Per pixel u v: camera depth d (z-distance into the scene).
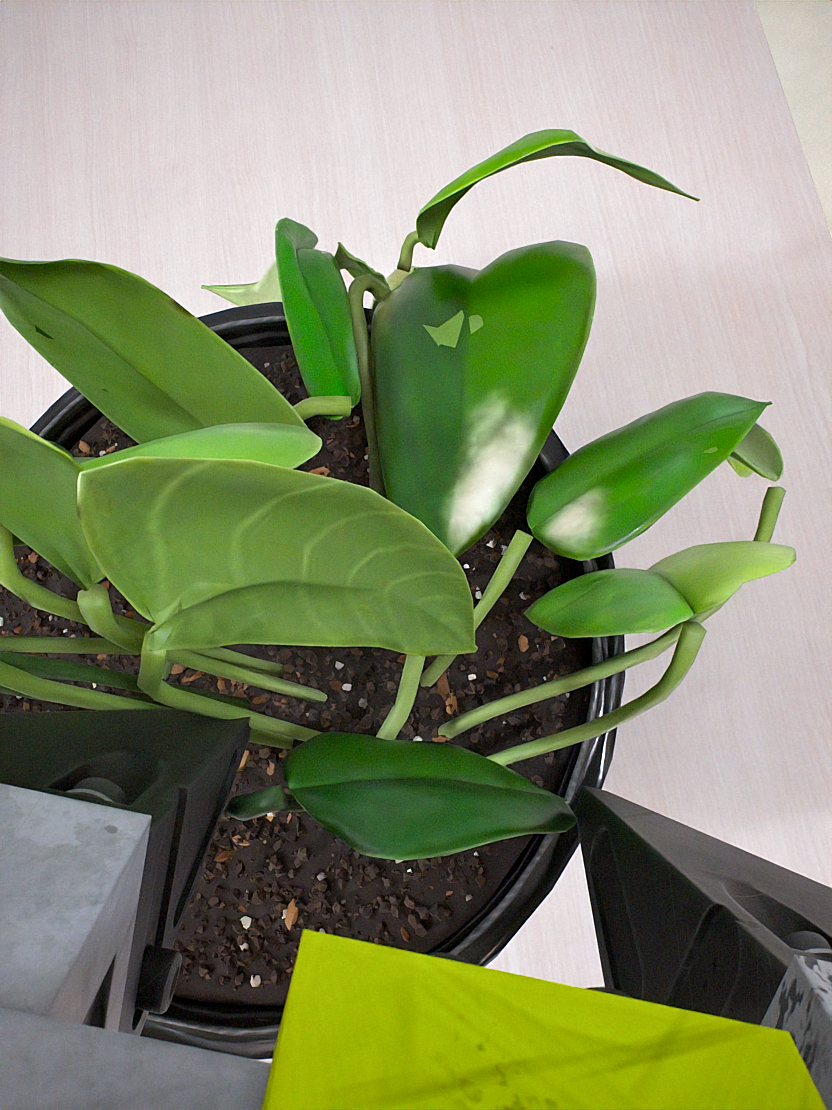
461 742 0.170
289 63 0.361
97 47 0.393
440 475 0.160
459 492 0.158
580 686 0.152
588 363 0.295
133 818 0.066
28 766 0.077
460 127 0.331
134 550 0.080
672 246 0.297
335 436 0.191
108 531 0.076
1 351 0.366
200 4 0.383
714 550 0.132
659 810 0.256
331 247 0.334
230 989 0.172
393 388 0.171
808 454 0.269
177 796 0.082
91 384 0.160
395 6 0.353
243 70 0.367
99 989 0.067
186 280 0.349
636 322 0.294
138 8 0.392
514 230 0.314
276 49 0.365
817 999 0.065
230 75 0.368
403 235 0.326
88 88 0.389
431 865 0.164
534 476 0.179
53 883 0.058
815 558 0.261
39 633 0.199
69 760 0.082
